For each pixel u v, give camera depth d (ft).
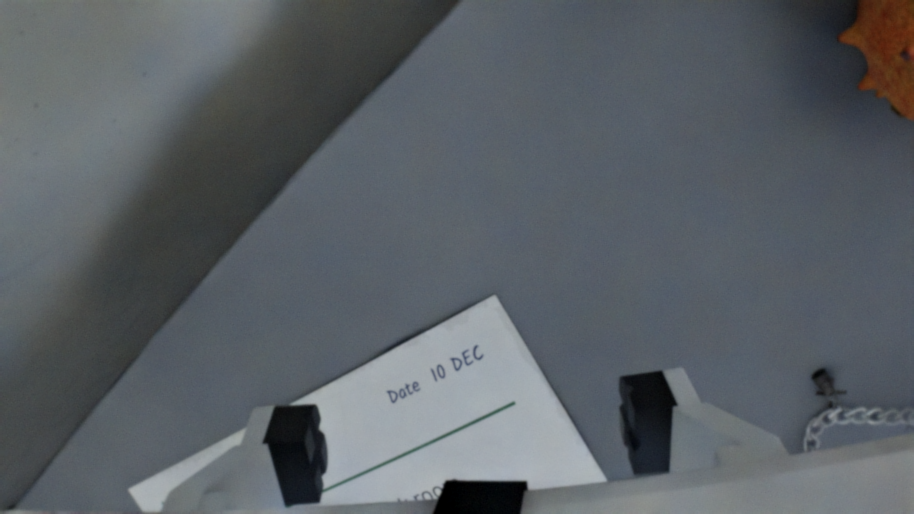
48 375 1.632
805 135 0.806
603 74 0.849
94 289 1.437
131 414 1.124
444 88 0.897
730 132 0.827
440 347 0.962
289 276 1.000
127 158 1.095
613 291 0.898
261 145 1.541
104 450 1.158
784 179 0.822
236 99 1.243
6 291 1.105
